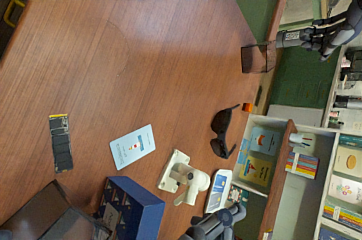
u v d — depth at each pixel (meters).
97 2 0.253
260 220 1.694
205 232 0.170
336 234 1.345
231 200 1.723
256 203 1.755
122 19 0.282
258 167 1.805
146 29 0.315
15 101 0.209
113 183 0.287
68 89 0.244
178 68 0.384
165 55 0.354
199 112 0.459
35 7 0.209
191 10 0.385
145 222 0.238
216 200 0.585
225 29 0.485
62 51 0.233
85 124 0.267
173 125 0.400
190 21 0.388
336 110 3.265
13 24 0.383
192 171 0.363
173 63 0.372
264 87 3.249
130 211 0.248
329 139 1.559
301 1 2.663
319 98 2.998
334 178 1.421
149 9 0.313
